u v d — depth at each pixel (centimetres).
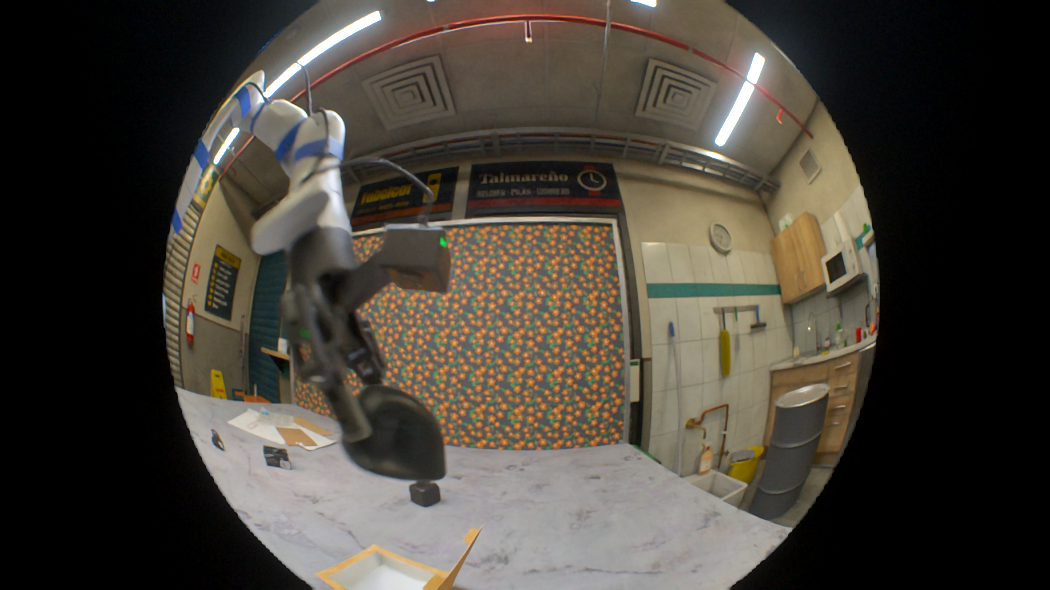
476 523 41.7
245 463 21.3
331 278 17.4
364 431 13.8
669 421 142.3
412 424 16.9
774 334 147.6
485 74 121.5
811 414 46.5
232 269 150.1
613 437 105.0
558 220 130.3
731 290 161.2
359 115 133.8
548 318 120.2
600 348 115.9
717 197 183.4
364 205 199.2
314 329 13.1
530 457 95.0
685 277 166.3
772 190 154.7
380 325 121.5
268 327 179.6
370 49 78.7
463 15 71.8
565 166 194.7
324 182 14.4
